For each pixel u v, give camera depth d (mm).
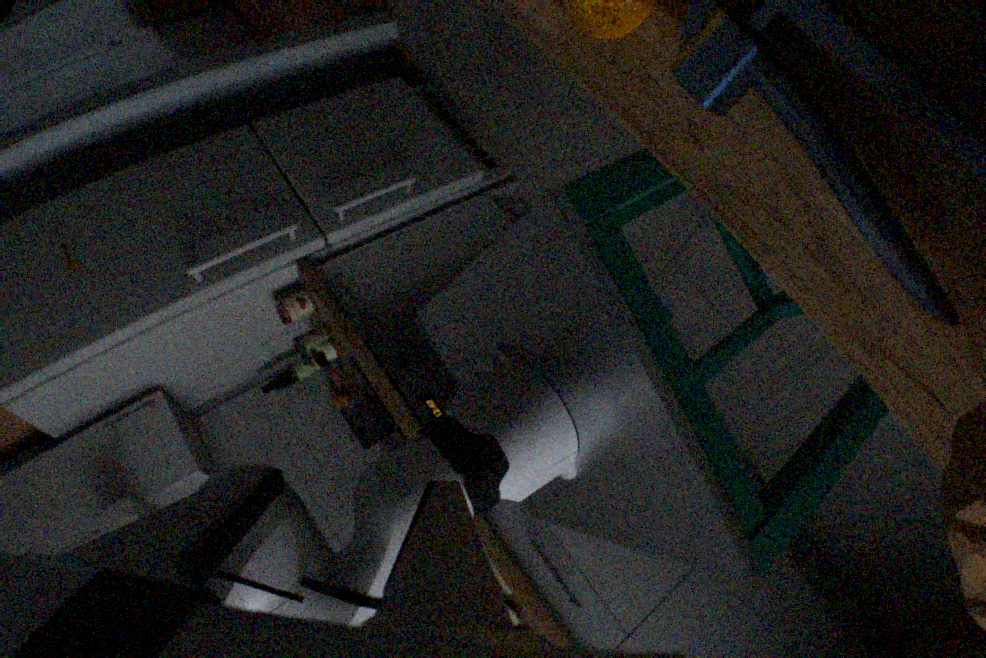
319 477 1865
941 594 1227
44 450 1695
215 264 1457
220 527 92
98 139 1672
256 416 1918
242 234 1521
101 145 1697
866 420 524
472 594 74
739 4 232
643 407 440
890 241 203
